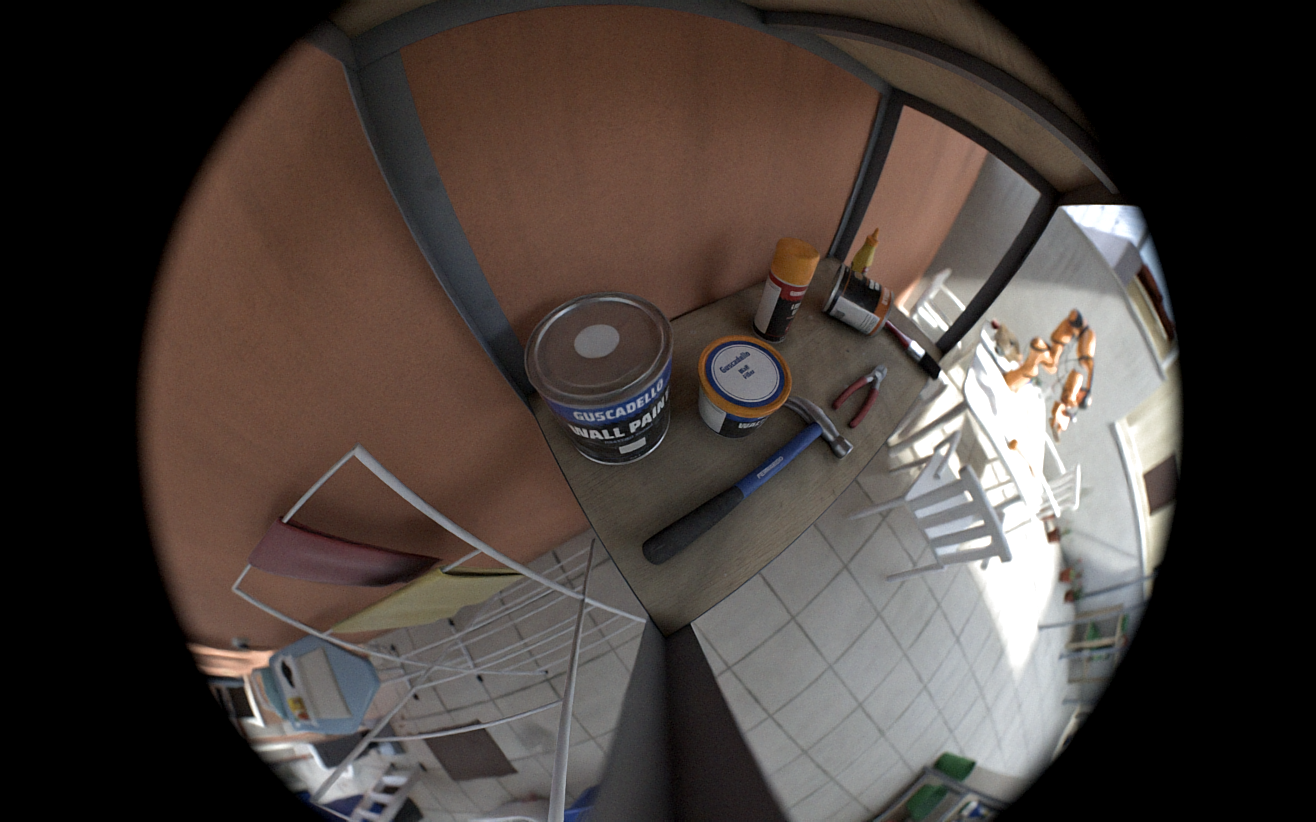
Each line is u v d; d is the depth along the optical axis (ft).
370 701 0.893
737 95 0.669
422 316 0.783
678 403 1.379
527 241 0.842
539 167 0.649
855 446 1.257
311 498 0.790
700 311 1.672
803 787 1.885
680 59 0.482
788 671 3.272
